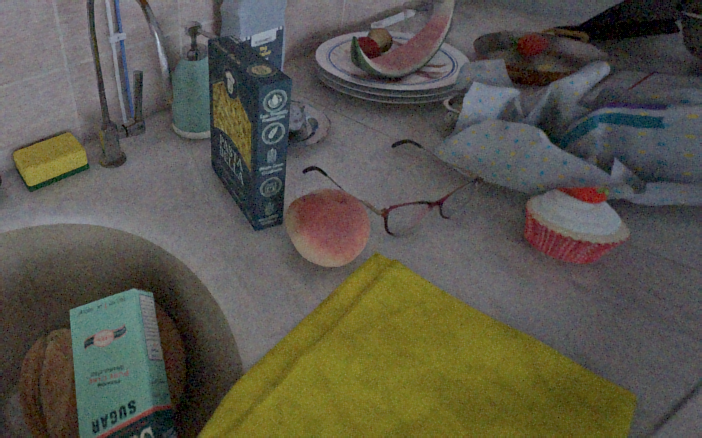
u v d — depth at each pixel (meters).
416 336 0.422
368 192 0.599
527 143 0.534
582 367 0.397
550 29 0.879
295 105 0.766
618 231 0.466
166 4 0.738
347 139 0.699
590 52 0.810
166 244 0.562
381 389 0.387
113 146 0.678
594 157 0.508
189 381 0.561
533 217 0.490
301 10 0.910
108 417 0.471
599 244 0.461
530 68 0.826
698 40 0.752
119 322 0.504
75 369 0.511
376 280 0.479
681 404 0.391
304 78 0.874
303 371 0.404
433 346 0.412
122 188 0.646
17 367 0.624
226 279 0.504
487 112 0.624
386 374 0.396
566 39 0.846
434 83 0.736
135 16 0.716
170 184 0.644
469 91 0.618
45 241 0.628
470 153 0.581
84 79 0.712
